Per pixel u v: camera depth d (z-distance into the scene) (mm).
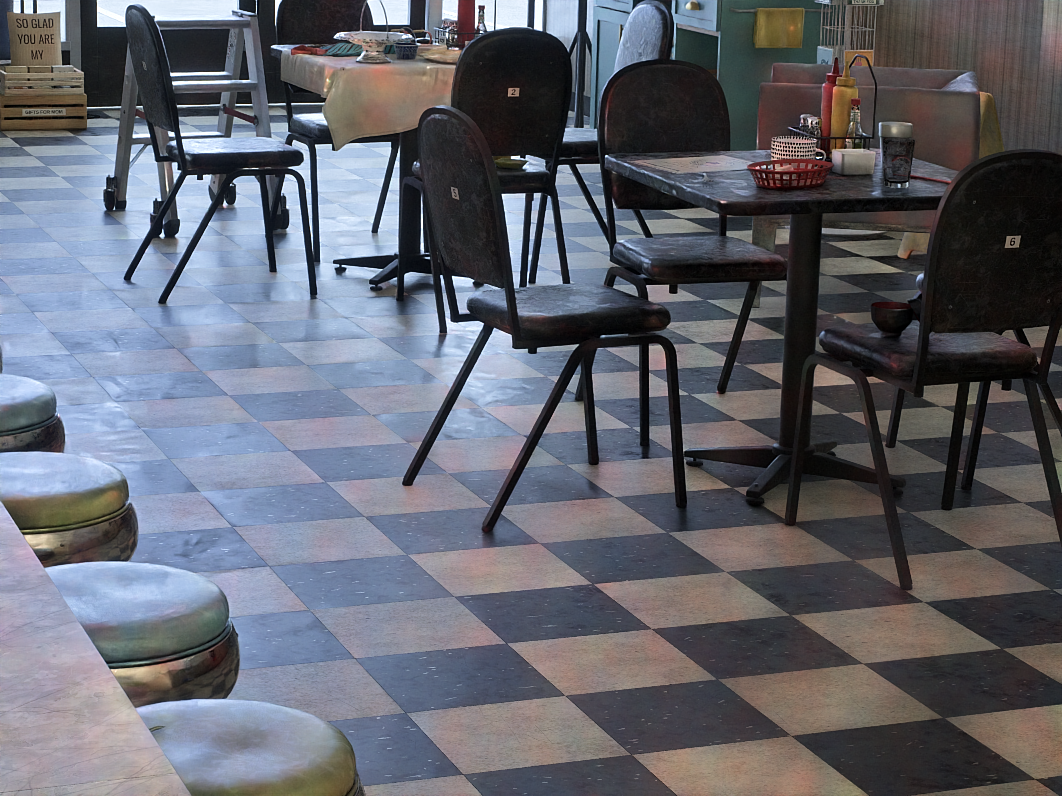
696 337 7736
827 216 8093
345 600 5139
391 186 10516
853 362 5511
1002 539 5694
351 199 10155
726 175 5899
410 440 6418
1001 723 4551
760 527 5735
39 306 7926
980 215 5175
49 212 9654
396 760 4300
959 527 5779
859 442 6521
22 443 4886
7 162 10884
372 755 4319
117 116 12479
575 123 11948
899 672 4804
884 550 5585
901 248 9186
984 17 9361
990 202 5171
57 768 2209
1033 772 4324
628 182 6719
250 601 5116
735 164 6068
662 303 8241
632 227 9678
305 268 8672
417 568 5364
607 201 6717
